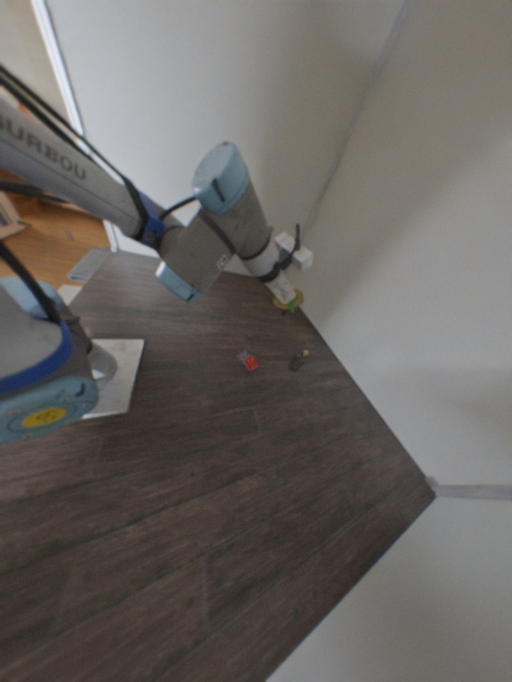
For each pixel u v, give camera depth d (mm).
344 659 184
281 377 526
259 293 906
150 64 447
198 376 432
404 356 494
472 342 375
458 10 394
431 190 438
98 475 256
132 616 190
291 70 515
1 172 1834
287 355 612
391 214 525
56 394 160
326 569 266
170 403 363
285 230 885
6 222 1707
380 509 354
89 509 232
